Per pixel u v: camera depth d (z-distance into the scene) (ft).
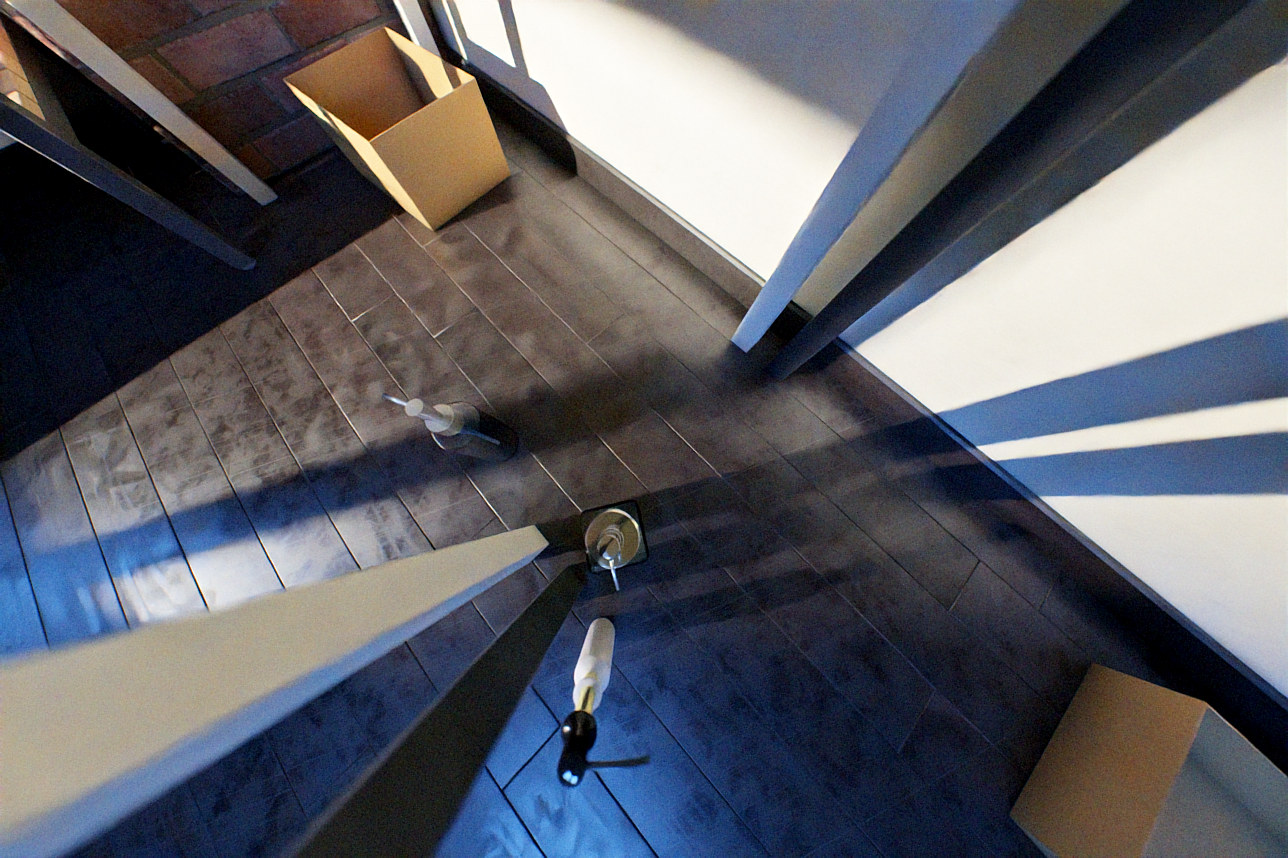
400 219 2.075
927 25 0.569
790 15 0.886
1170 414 0.851
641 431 1.627
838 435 1.630
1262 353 0.675
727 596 1.394
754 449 1.602
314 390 1.686
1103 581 1.305
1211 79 0.531
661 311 1.854
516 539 1.173
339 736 1.220
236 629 0.332
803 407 1.675
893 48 0.787
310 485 1.530
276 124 2.044
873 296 1.006
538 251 1.990
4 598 1.353
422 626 0.656
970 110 0.764
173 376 1.708
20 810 0.182
